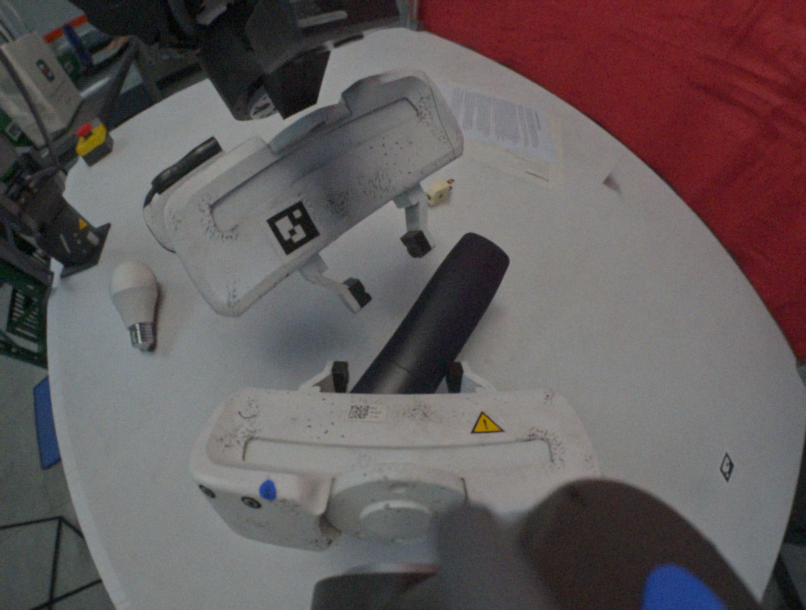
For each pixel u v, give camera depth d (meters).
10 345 0.575
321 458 0.111
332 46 0.082
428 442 0.119
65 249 0.240
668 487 0.211
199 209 0.114
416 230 0.193
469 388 0.181
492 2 0.486
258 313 0.272
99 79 0.577
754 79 0.195
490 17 0.523
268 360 0.253
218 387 0.238
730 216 0.356
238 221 0.127
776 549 0.148
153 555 0.158
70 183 0.364
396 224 0.327
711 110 0.292
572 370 0.266
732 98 0.246
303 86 0.110
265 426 0.122
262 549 0.181
